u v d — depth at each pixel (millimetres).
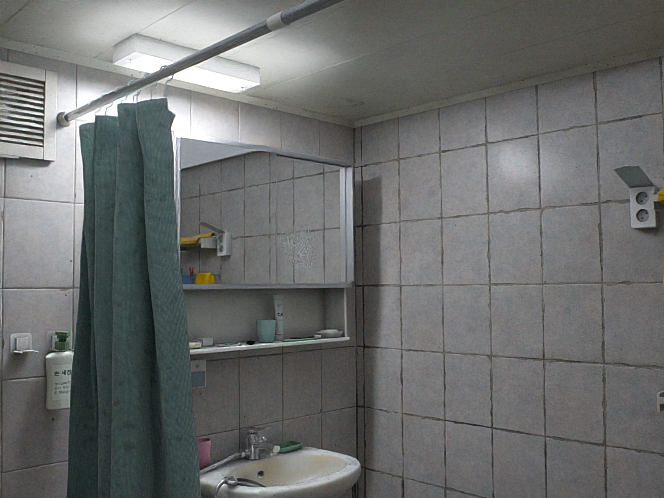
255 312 2447
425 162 2593
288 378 2551
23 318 1861
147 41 1846
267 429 2467
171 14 1701
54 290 1928
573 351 2140
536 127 2258
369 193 2799
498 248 2350
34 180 1900
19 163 1871
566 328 2159
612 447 2037
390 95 2460
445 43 1929
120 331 1532
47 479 1885
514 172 2313
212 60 2002
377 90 2396
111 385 1635
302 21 1760
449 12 1706
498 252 2350
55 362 1852
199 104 2316
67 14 1685
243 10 1684
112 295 1654
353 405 2799
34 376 1875
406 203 2655
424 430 2556
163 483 1564
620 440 2020
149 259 1499
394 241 2693
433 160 2566
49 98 1920
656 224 1934
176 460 1473
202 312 2283
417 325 2597
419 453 2569
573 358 2139
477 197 2419
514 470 2275
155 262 1499
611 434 2041
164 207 1517
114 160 1688
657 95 1972
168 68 1521
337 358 2743
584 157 2133
